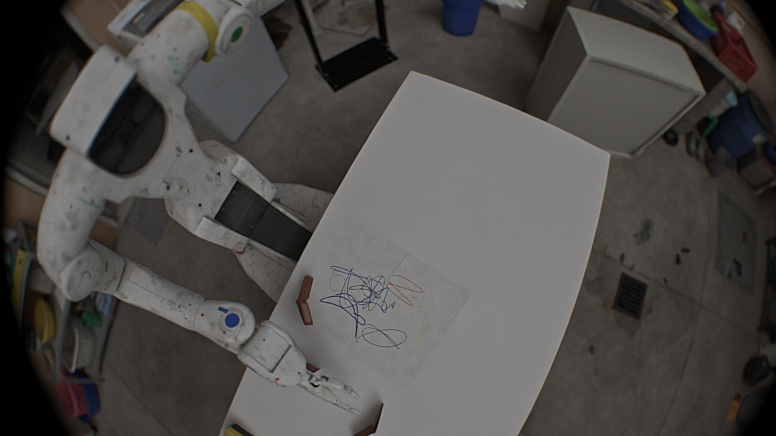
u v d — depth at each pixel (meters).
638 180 1.621
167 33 0.287
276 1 0.487
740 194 1.562
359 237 0.818
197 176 0.476
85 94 0.192
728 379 1.145
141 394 1.289
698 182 1.605
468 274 0.780
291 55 2.002
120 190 0.312
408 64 1.917
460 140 0.897
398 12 2.105
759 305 1.270
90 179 0.253
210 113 1.452
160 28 0.283
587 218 0.812
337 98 1.848
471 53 1.939
